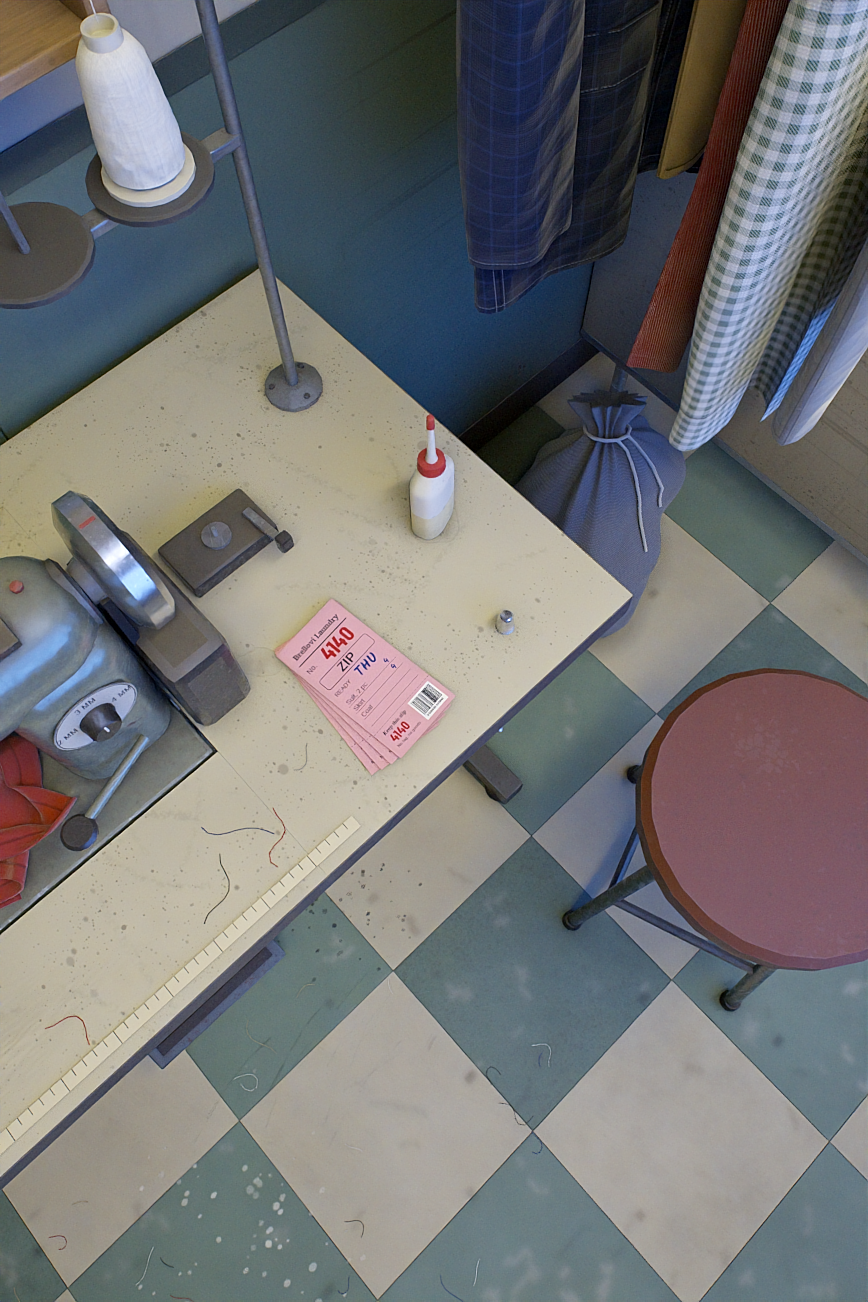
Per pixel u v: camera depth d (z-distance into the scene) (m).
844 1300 1.331
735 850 1.022
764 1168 1.393
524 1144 1.407
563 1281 1.342
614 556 1.521
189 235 0.974
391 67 1.010
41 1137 0.735
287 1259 1.353
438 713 0.856
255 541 0.907
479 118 0.730
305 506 0.946
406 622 0.897
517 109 0.707
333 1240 1.362
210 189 0.687
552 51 0.680
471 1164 1.397
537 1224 1.368
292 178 1.020
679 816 1.037
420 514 0.887
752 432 1.632
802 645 1.705
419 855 1.567
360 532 0.934
